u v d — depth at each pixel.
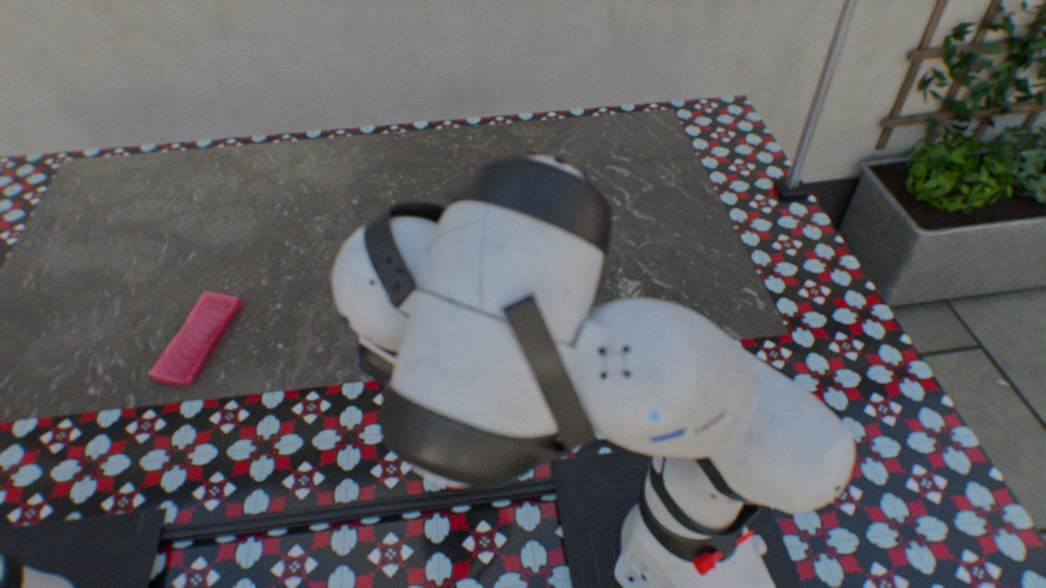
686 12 1.914
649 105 1.730
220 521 0.959
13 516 0.991
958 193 2.259
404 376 0.418
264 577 0.924
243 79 1.853
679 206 1.448
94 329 1.234
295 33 1.787
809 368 1.152
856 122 2.285
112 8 1.674
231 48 1.789
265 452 1.057
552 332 0.412
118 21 1.698
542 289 0.406
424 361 0.408
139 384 1.147
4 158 1.613
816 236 1.380
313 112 1.954
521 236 0.407
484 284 0.403
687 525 0.757
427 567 0.930
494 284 0.402
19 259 1.365
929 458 1.032
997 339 2.290
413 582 0.917
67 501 1.006
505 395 0.402
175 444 1.069
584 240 0.420
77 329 1.234
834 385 1.128
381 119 2.003
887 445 1.049
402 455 0.412
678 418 0.422
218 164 1.578
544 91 2.021
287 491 1.011
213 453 1.057
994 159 2.281
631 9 1.883
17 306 1.276
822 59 2.091
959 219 2.169
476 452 0.400
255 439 1.073
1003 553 0.931
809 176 2.425
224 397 1.129
